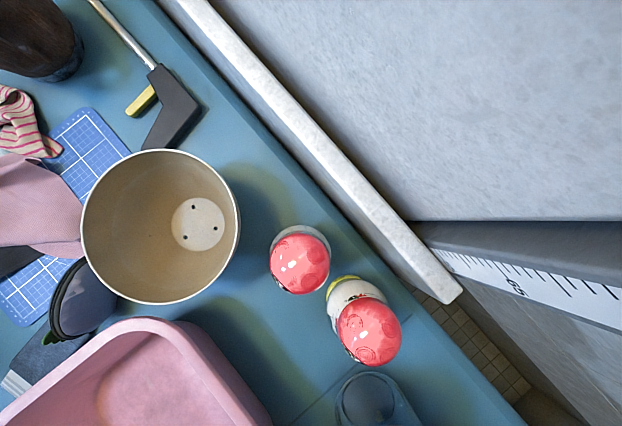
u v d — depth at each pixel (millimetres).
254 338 416
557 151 128
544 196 153
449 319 957
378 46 176
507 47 114
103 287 379
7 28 339
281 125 362
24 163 387
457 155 189
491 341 1001
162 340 412
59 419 365
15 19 341
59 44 388
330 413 410
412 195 304
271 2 251
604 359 452
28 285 417
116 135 431
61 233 403
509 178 164
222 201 404
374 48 180
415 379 413
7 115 400
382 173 331
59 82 436
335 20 193
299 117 332
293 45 278
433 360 415
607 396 541
